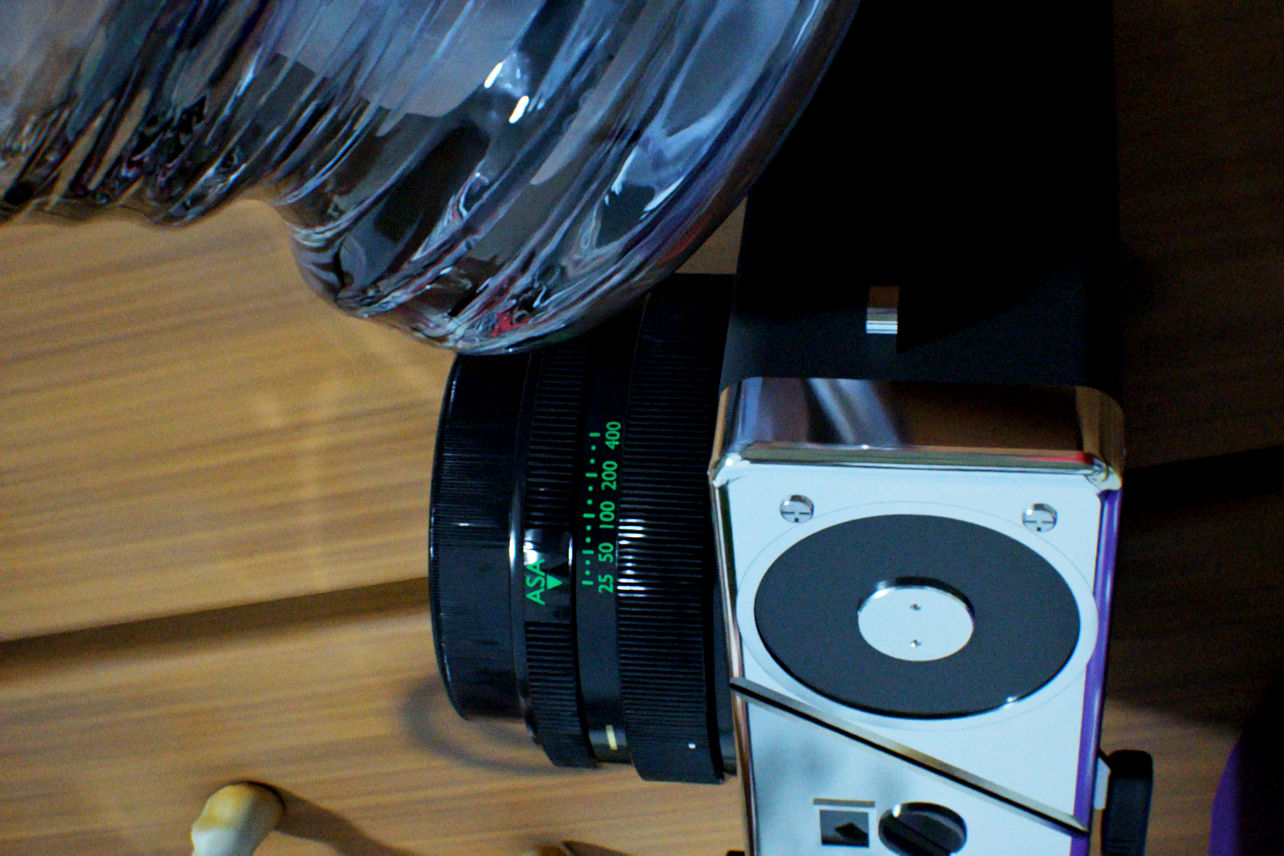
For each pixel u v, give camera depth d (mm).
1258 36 225
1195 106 232
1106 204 194
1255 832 288
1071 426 175
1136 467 273
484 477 218
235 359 278
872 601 186
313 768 342
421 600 316
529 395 218
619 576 211
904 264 189
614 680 216
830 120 203
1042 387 178
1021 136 200
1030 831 207
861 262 190
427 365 274
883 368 181
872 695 196
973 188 195
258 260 265
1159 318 254
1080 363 179
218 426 287
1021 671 191
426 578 318
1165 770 315
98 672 332
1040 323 183
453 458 219
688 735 218
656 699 215
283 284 268
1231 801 302
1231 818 300
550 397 216
